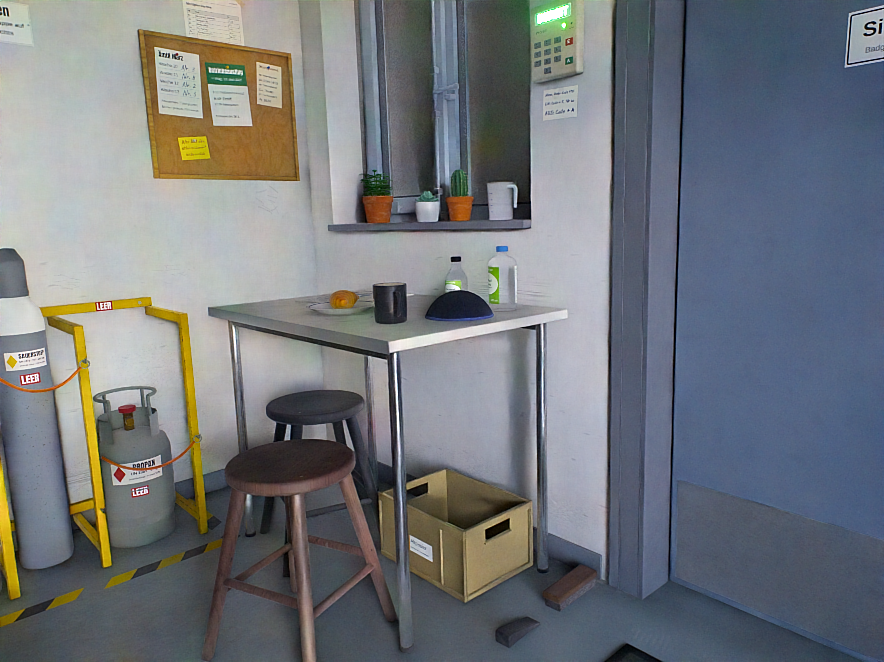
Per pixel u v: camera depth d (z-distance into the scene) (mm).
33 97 2011
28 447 1916
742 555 1621
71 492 2194
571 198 1726
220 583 1516
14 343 1866
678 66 1565
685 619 1634
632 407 1660
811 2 1354
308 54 2540
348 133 2575
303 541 1414
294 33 2545
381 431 2520
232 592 1815
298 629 1641
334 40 2493
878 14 1274
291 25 2533
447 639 1583
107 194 2171
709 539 1680
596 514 1806
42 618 1729
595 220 1680
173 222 2318
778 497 1537
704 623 1616
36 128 2023
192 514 2201
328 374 2752
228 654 1556
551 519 1931
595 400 1756
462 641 1574
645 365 1616
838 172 1358
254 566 1623
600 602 1714
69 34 2056
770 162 1451
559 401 1848
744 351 1549
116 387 2251
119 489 2047
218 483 2522
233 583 1504
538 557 1860
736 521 1620
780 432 1513
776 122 1432
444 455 2258
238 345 2032
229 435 2540
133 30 2173
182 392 2402
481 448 2114
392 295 1560
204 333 2432
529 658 1507
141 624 1686
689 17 1541
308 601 1407
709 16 1507
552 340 1837
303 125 2609
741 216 1512
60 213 2088
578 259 1735
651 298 1596
